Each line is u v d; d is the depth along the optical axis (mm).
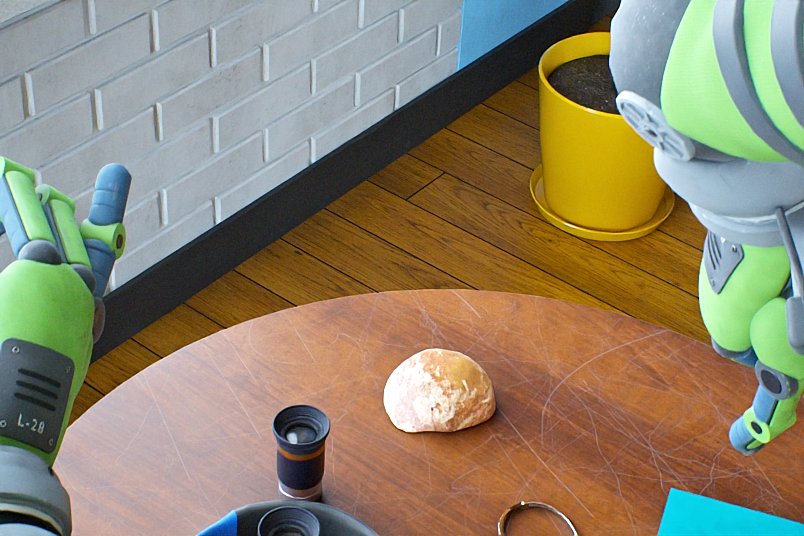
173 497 1164
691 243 2678
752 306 654
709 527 1139
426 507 1169
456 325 1334
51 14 2007
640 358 1313
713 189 560
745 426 731
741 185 560
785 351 664
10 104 2015
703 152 534
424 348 1309
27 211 677
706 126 497
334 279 2552
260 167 2535
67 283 658
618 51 533
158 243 2390
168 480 1177
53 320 645
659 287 2580
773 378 682
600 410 1261
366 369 1285
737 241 609
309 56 2500
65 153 2147
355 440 1220
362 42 2603
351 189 2744
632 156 2553
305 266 2575
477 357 1303
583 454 1221
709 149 531
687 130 512
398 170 2802
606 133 2524
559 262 2618
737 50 446
